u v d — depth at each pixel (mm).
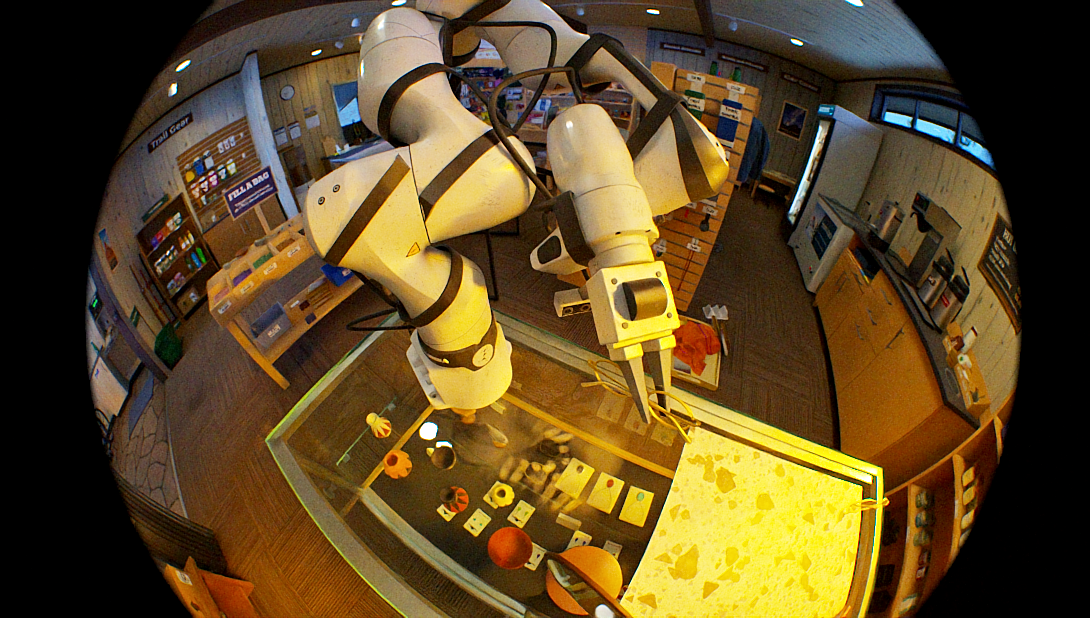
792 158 3633
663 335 266
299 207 2818
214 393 1265
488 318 390
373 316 374
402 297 296
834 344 1551
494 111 225
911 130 840
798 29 1299
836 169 1976
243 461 1001
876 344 1052
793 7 920
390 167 198
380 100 206
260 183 1156
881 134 1335
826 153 1952
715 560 276
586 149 245
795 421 1341
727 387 1547
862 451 878
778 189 4156
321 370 1557
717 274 2362
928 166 749
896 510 624
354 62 3381
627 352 246
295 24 1095
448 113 220
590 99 4507
